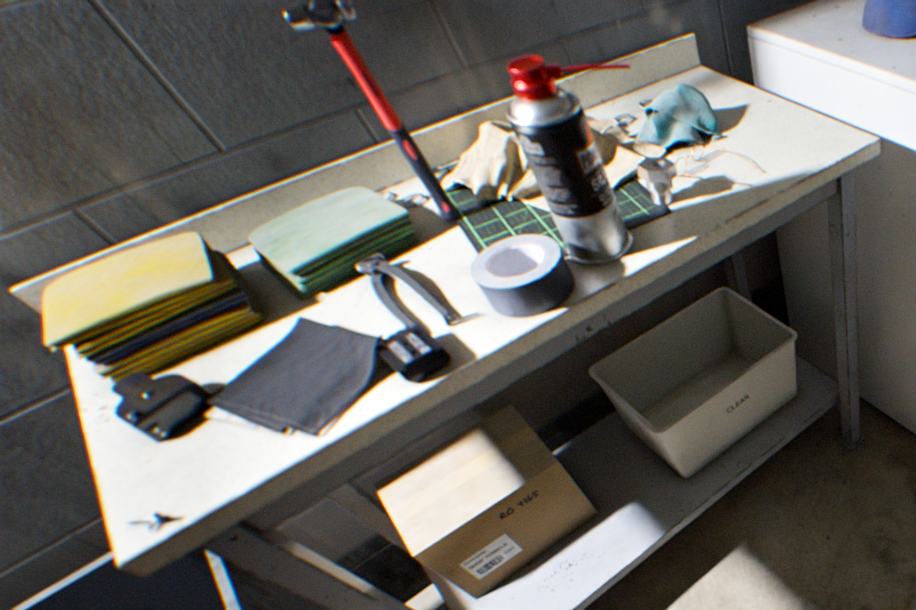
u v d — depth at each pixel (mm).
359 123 913
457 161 1025
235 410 653
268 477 606
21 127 669
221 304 725
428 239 874
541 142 678
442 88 969
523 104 659
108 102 711
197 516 576
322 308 777
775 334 1521
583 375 1520
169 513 579
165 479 605
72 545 916
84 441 863
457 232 884
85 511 907
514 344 737
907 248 1302
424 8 895
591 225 778
